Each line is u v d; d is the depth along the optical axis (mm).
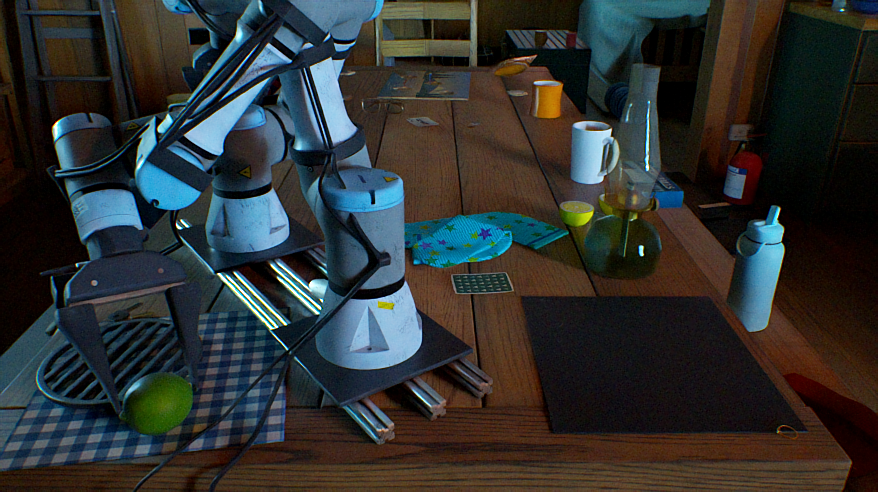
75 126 754
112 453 700
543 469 699
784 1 3322
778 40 3400
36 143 3309
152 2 3274
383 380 772
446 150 1638
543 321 936
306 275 1057
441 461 696
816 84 3112
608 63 5900
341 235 744
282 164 1533
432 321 886
